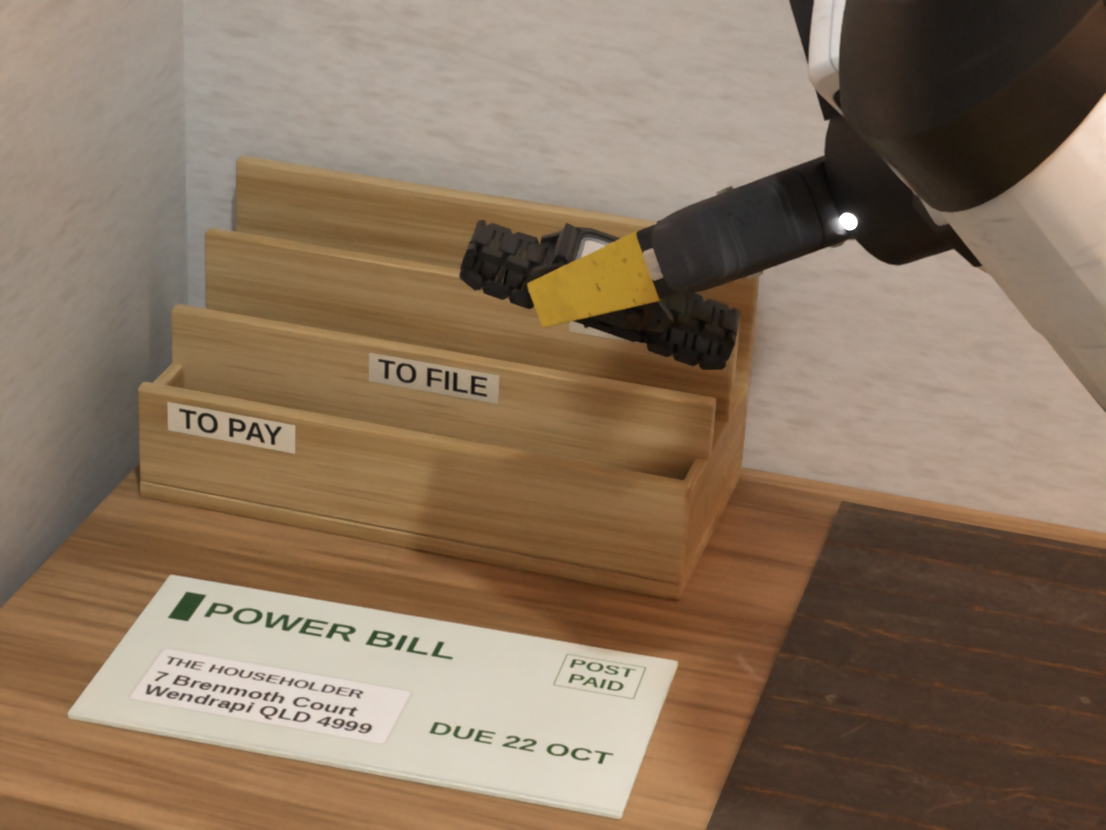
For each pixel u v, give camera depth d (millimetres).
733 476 1181
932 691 1045
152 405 1136
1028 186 646
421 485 1113
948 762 1001
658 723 1018
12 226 1069
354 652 1047
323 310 1178
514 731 1002
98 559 1109
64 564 1104
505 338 1156
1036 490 1179
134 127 1171
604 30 1144
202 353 1161
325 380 1148
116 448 1214
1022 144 635
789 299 1174
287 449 1125
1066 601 1113
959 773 994
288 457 1127
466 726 1004
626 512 1089
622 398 1108
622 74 1151
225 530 1136
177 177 1229
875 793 980
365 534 1132
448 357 1126
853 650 1070
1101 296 666
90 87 1119
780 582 1119
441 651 1051
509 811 961
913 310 1159
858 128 666
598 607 1093
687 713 1025
